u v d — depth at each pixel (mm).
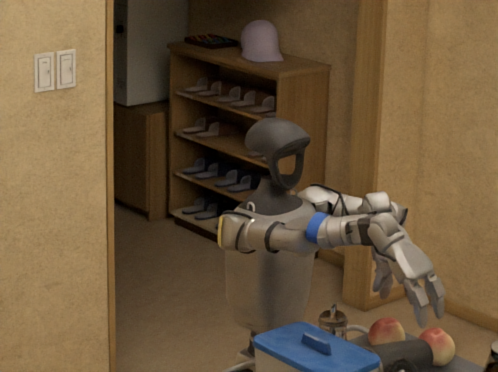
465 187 4578
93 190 3706
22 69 3420
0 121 3414
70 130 3590
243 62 5056
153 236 5560
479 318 4625
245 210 2491
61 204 3636
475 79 4441
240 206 2515
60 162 3594
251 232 2358
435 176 4696
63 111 3555
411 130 4673
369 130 4549
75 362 3828
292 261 2509
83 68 3564
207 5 5677
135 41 5628
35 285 3645
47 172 3571
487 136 4444
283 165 5032
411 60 4568
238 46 5421
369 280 4717
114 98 5772
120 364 4223
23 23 3381
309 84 5014
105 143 3691
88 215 3717
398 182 4699
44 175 3567
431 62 4605
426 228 4785
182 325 4579
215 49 5333
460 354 4372
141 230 5637
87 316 3815
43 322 3700
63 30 3480
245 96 5279
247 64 5022
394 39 4472
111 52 3606
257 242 2352
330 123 5135
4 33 3347
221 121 5625
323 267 5230
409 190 4759
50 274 3673
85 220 3714
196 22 5770
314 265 5251
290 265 2509
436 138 4656
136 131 5675
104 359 3908
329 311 2333
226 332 4528
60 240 3667
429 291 2191
